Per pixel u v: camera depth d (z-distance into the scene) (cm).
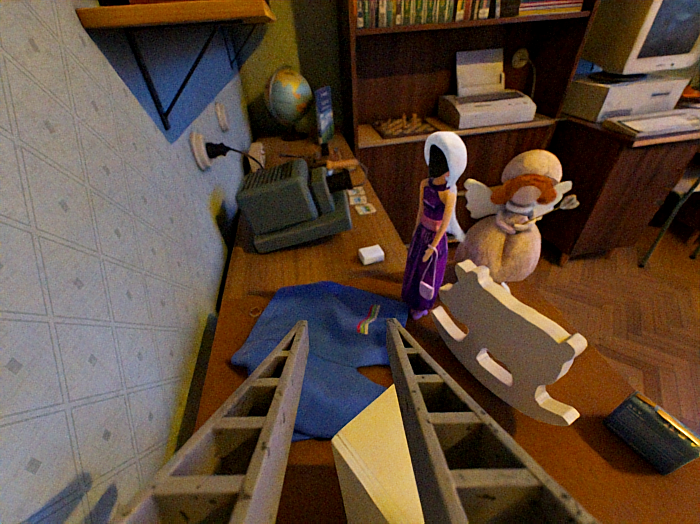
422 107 164.1
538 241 44.0
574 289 159.9
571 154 151.0
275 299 54.4
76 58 33.1
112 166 36.3
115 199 35.9
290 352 10.3
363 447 16.4
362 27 120.2
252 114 153.9
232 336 49.0
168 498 5.6
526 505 5.7
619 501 30.1
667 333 135.8
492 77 155.4
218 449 7.3
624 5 125.1
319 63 145.7
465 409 7.7
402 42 144.3
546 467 32.7
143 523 5.4
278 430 7.3
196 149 63.9
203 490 5.6
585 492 30.8
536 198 40.5
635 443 32.7
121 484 29.9
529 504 5.7
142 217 41.0
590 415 36.5
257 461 6.2
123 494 30.0
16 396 21.5
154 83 51.1
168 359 42.0
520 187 39.7
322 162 112.7
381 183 156.1
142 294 38.3
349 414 35.8
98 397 28.8
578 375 40.5
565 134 152.7
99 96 36.0
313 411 35.5
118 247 35.1
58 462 23.8
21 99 25.6
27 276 23.7
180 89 49.7
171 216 49.6
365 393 39.3
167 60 58.3
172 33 63.2
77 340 27.4
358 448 16.4
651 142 123.1
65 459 24.4
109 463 28.9
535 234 43.7
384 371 42.6
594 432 35.1
